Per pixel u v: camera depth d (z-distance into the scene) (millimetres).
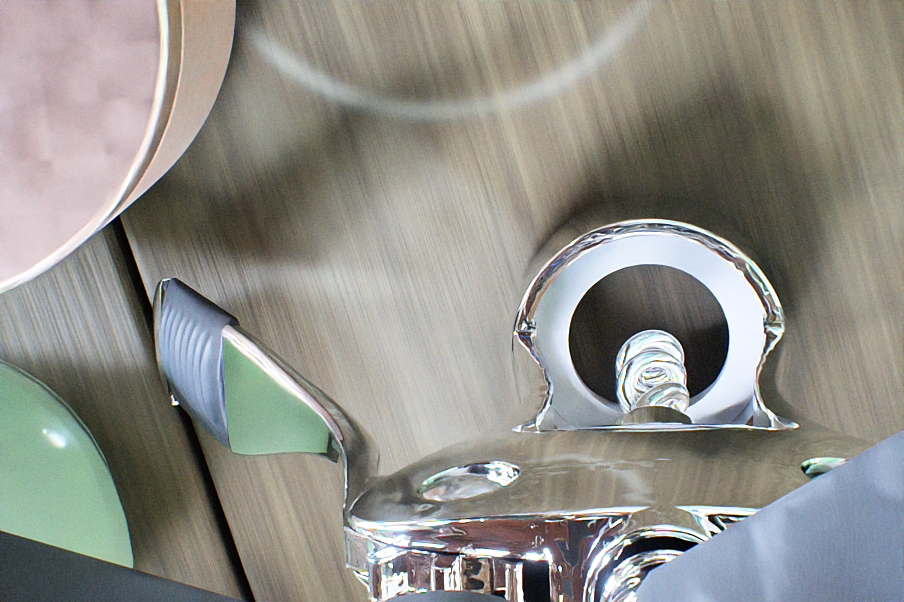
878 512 99
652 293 320
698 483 217
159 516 336
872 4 306
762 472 222
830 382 321
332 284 324
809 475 228
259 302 325
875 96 309
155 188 322
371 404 328
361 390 327
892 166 311
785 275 317
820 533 108
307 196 320
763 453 228
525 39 311
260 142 319
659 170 315
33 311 329
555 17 310
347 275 323
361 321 325
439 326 324
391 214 320
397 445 329
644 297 320
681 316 320
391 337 325
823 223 315
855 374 320
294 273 324
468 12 311
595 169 315
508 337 323
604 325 321
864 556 101
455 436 328
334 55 314
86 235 262
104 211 261
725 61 310
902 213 313
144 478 334
